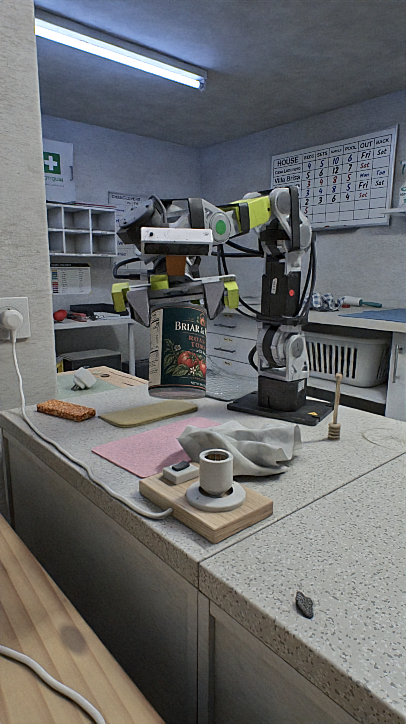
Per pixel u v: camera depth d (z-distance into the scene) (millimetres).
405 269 2529
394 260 2570
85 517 641
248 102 2617
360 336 2647
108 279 3312
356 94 2487
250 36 1869
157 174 3435
